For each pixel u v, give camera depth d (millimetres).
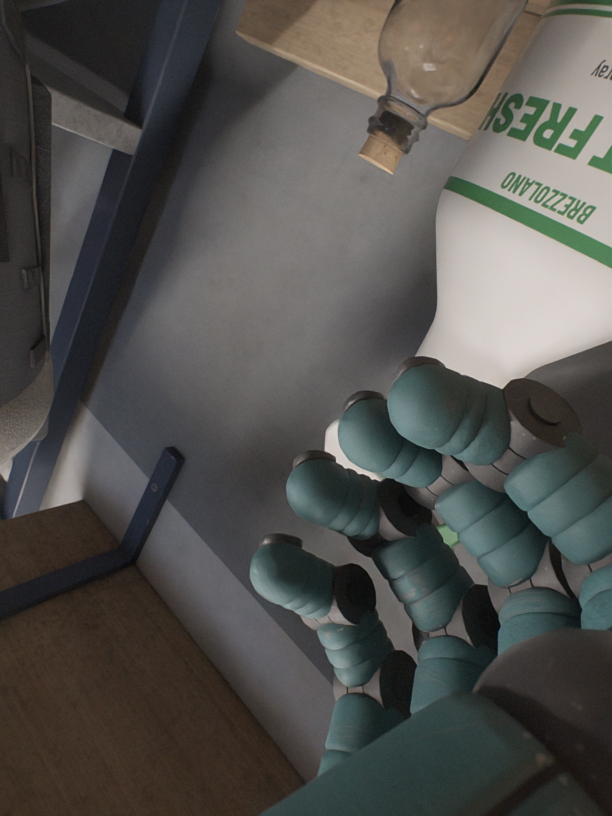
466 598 99
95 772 349
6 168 176
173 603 486
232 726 419
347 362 362
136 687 409
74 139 520
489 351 205
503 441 79
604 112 165
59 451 541
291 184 378
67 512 526
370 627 104
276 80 379
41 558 467
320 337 373
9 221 185
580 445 77
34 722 356
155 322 471
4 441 230
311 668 400
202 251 432
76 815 325
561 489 76
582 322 179
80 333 468
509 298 191
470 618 96
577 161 170
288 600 99
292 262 382
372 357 351
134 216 435
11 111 169
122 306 496
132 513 510
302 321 381
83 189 517
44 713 364
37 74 360
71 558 482
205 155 423
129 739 375
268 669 425
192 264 440
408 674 105
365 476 107
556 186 174
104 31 482
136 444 498
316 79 360
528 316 188
